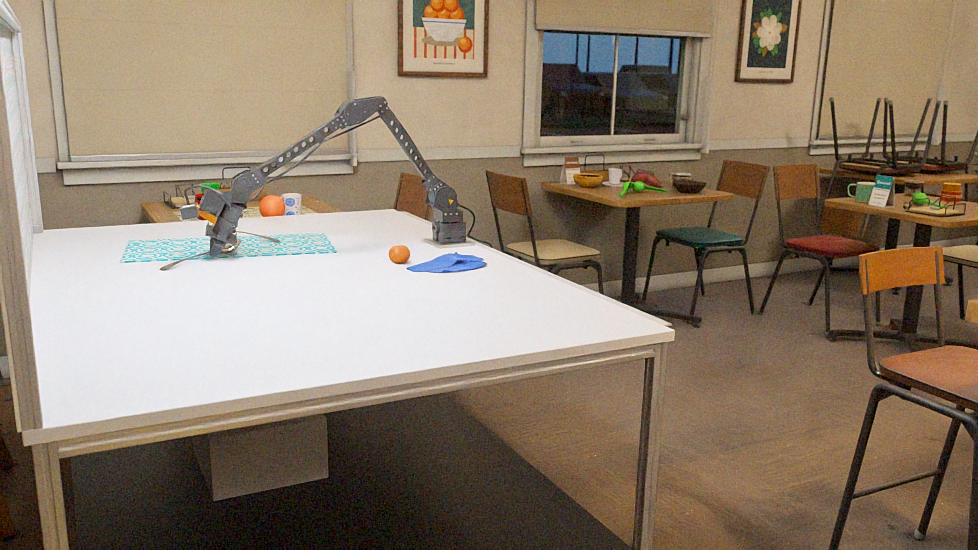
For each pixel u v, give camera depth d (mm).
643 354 1870
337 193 4188
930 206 3911
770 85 5442
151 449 2498
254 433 2220
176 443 2541
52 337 1739
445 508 2202
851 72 5725
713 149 5319
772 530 2565
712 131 5290
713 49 5146
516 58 4503
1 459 2811
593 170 4773
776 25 5334
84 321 1850
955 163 5489
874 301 5220
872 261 2244
